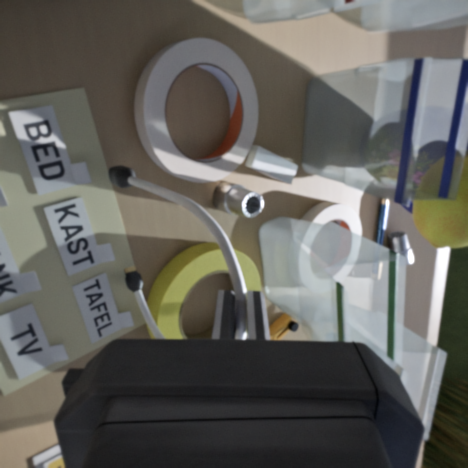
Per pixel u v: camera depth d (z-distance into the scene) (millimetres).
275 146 412
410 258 580
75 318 329
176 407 117
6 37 254
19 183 279
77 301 324
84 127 294
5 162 270
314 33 404
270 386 121
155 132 310
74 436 129
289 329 480
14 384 313
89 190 308
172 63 304
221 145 369
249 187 405
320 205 470
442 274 733
